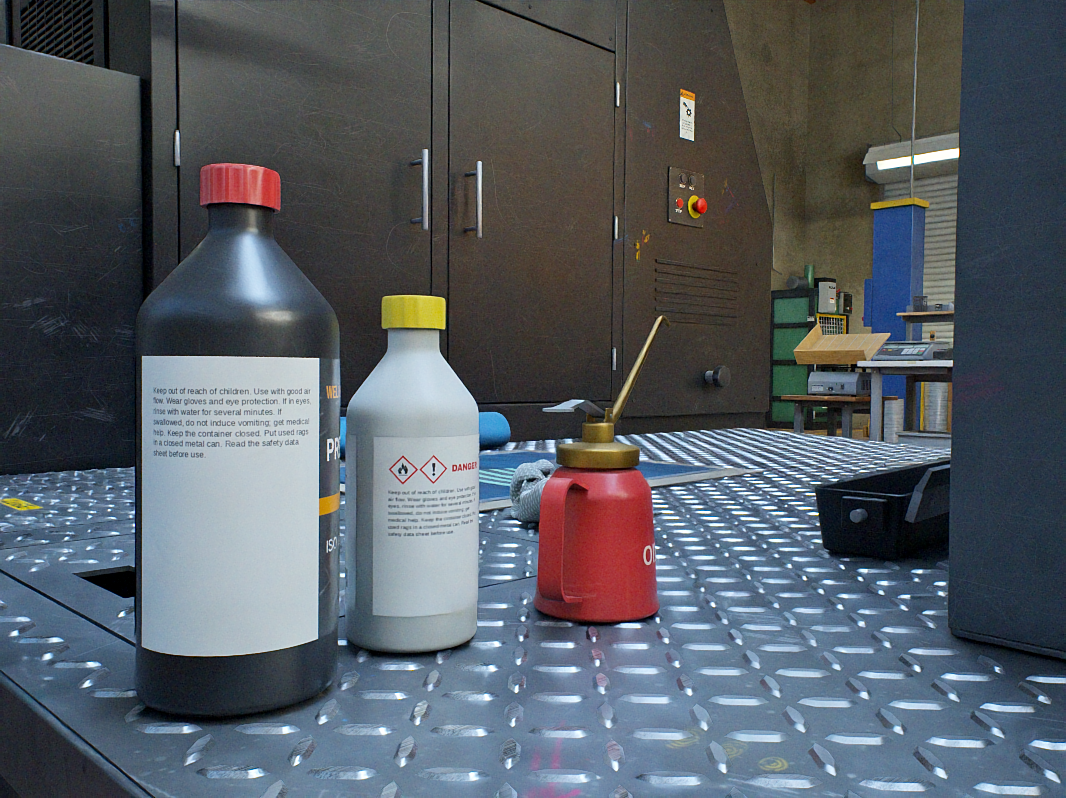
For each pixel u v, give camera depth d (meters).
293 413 0.390
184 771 0.339
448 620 0.477
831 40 11.808
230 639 0.381
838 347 5.747
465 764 0.346
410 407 0.467
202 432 0.377
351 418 0.482
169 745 0.363
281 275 0.400
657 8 2.253
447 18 1.803
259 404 0.382
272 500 0.386
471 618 0.493
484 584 0.637
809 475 1.348
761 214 2.602
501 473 1.278
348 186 1.655
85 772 0.356
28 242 1.325
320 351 0.403
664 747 0.363
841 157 11.722
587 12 2.080
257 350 0.381
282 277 0.400
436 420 0.470
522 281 1.961
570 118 2.051
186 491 0.379
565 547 0.540
